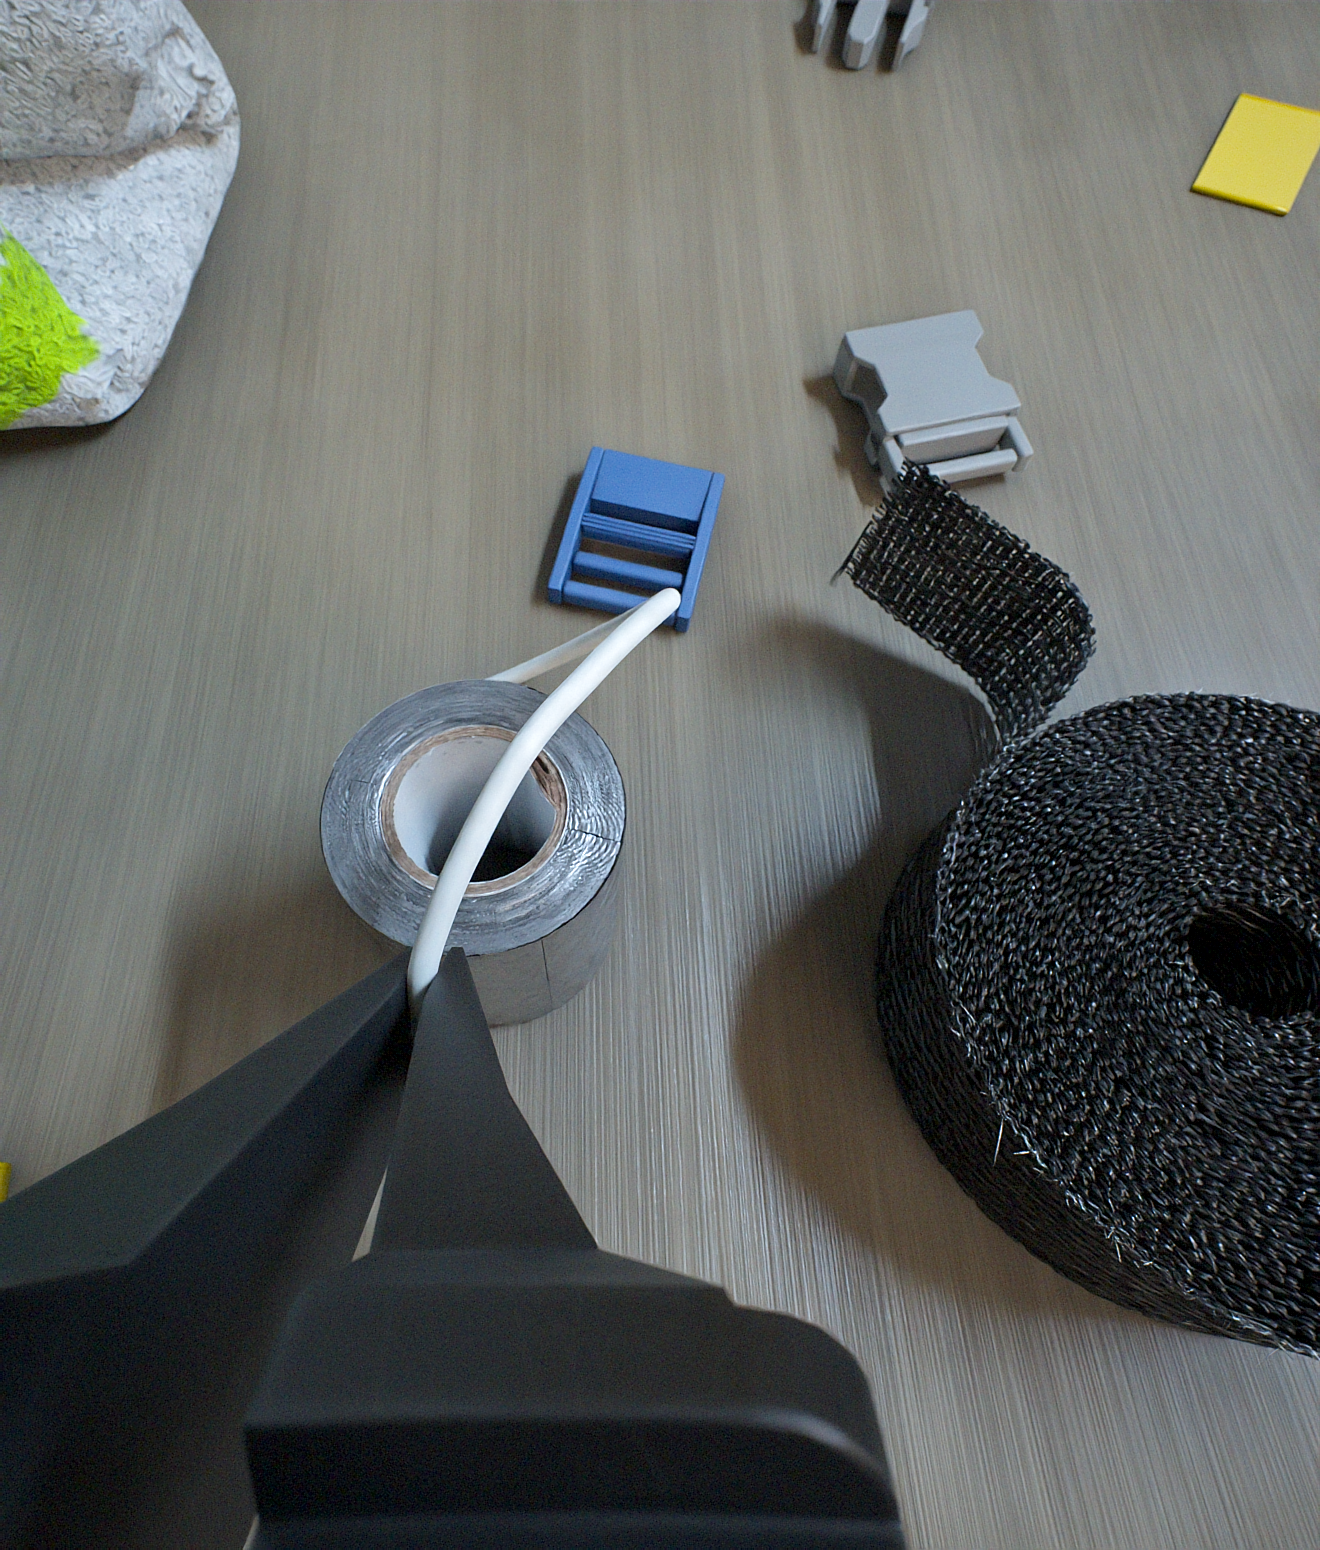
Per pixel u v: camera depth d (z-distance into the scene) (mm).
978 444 234
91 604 209
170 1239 72
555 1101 169
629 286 260
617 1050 173
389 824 136
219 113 243
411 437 234
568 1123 168
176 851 186
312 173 270
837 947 183
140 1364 71
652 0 309
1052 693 181
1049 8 314
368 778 139
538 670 196
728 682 208
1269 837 156
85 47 201
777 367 250
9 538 215
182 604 210
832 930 185
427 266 258
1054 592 178
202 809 190
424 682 205
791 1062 174
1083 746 162
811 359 251
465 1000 107
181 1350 75
